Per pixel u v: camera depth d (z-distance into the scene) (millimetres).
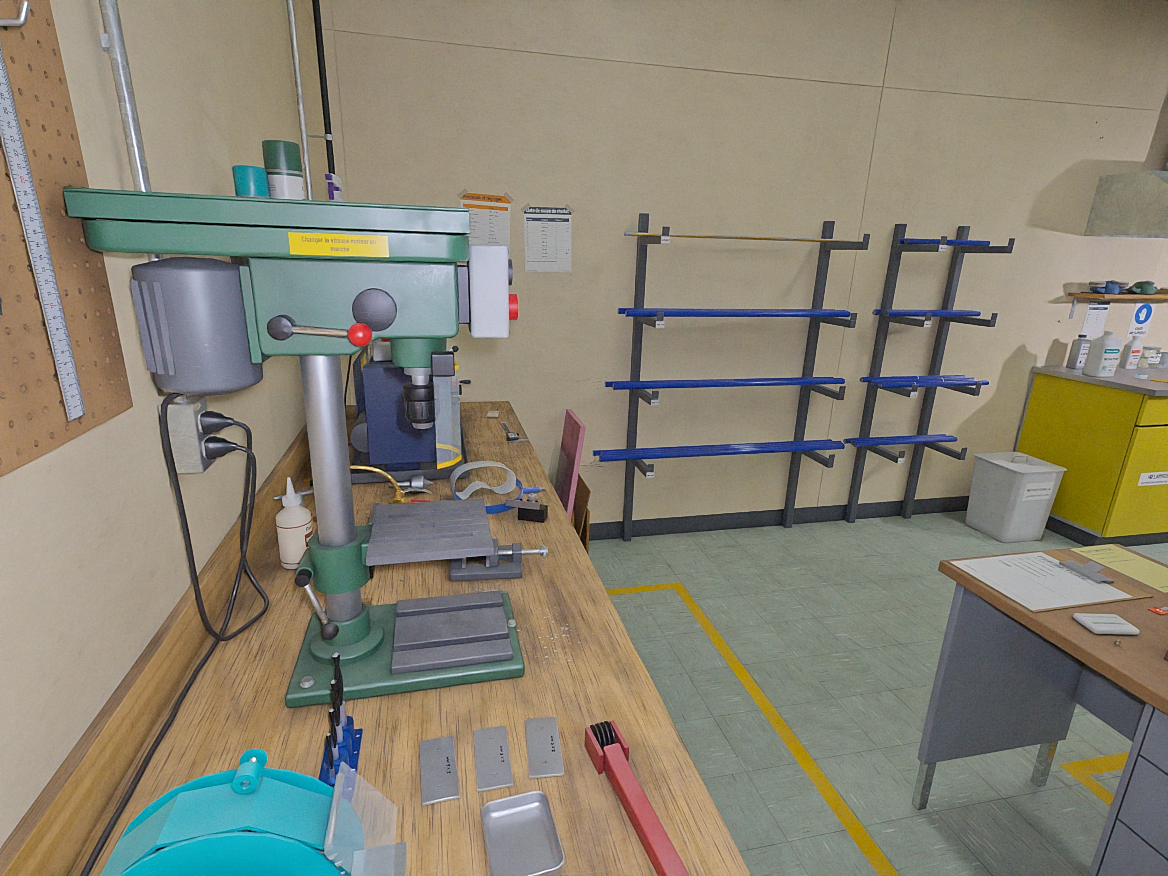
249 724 771
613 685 856
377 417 1511
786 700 2146
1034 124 3175
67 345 558
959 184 3176
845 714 2091
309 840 425
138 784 685
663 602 2720
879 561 3152
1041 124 3184
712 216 2926
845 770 1865
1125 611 1348
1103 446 3265
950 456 3343
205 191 1096
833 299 3202
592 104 2663
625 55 2637
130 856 407
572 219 2782
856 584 2923
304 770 706
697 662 2329
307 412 775
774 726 2026
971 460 3729
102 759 651
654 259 2922
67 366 557
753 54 2757
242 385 729
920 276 3280
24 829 545
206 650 907
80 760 616
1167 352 3692
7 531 564
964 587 1531
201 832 405
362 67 2432
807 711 2098
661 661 2328
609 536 3299
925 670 2329
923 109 3015
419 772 707
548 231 2772
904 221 3166
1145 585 1460
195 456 897
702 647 2418
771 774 1841
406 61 2460
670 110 2744
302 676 825
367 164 2532
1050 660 1684
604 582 2870
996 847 1644
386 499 1459
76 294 642
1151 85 3264
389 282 715
